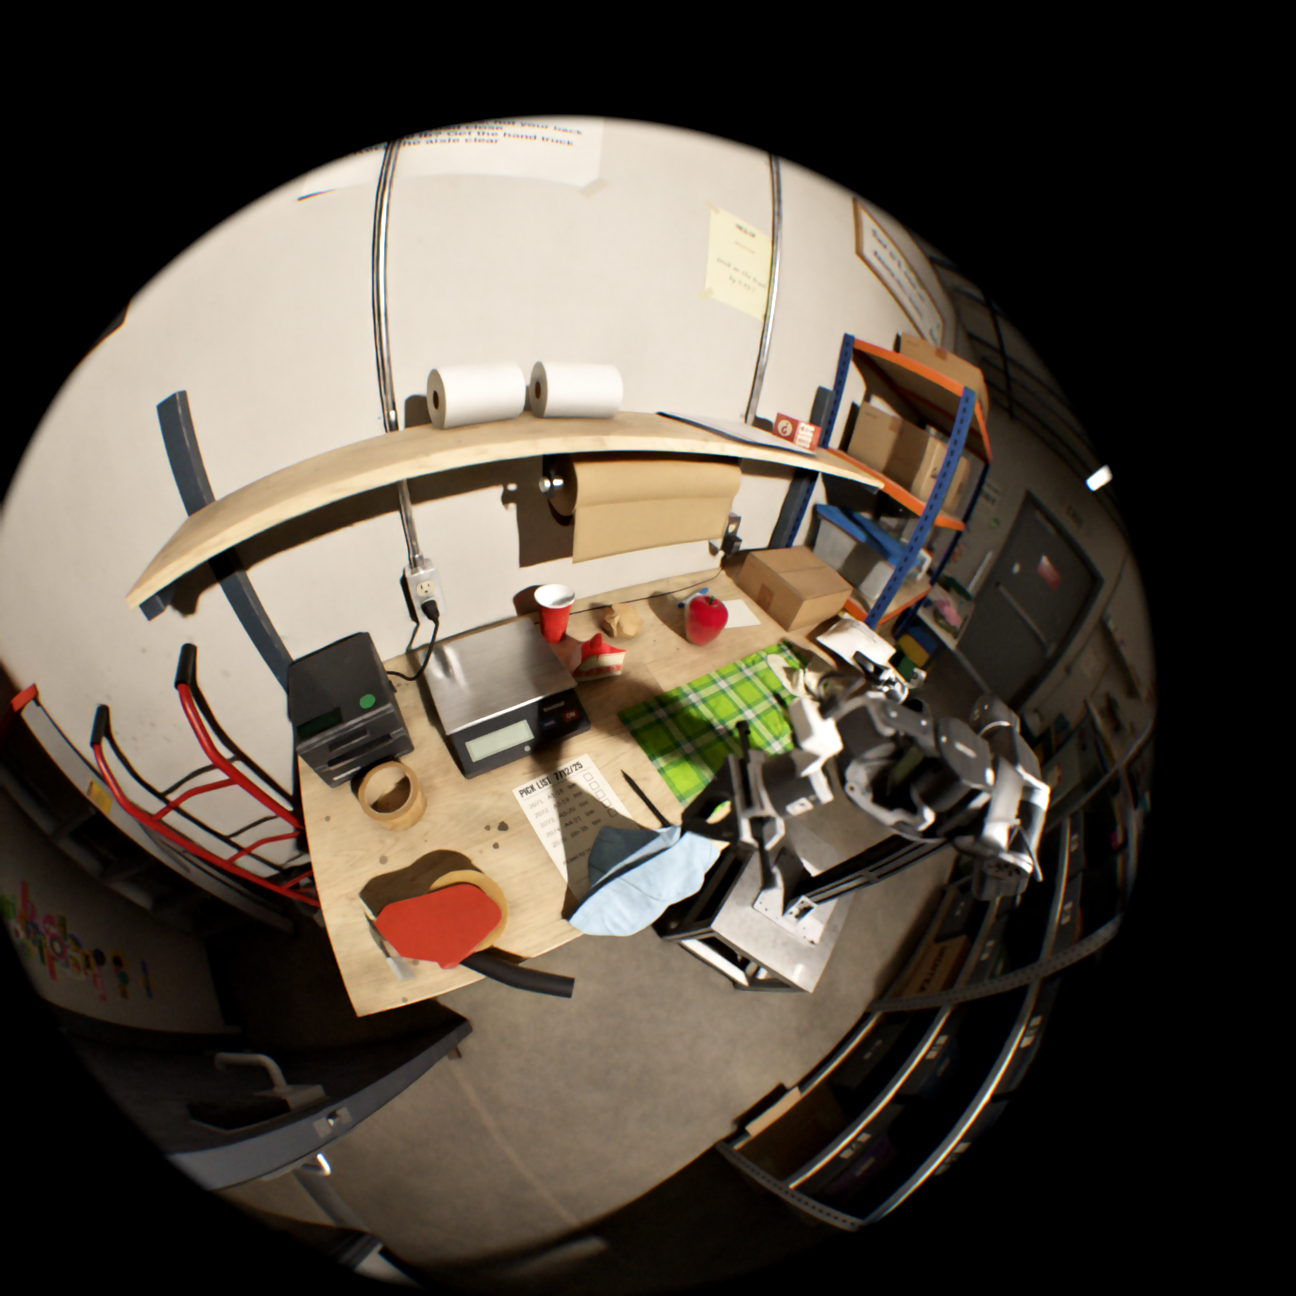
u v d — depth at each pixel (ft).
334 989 3.176
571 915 1.509
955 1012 1.328
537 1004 3.390
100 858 1.504
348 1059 1.788
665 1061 2.909
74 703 0.913
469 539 2.101
